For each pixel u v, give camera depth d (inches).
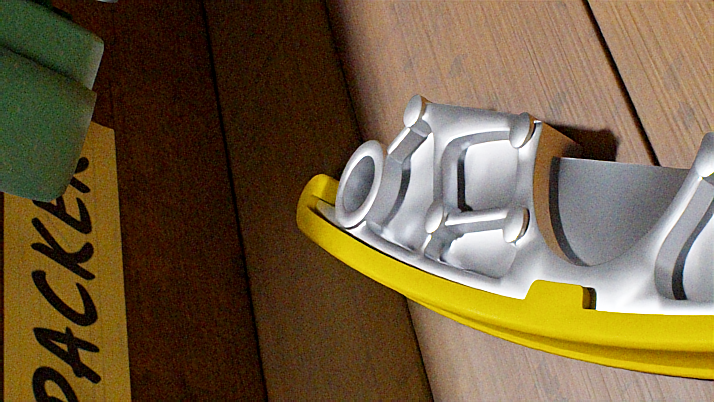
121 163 10.61
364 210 9.03
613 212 7.52
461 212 8.33
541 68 8.67
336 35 10.60
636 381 7.43
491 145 8.48
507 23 9.04
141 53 11.50
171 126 11.18
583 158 8.17
